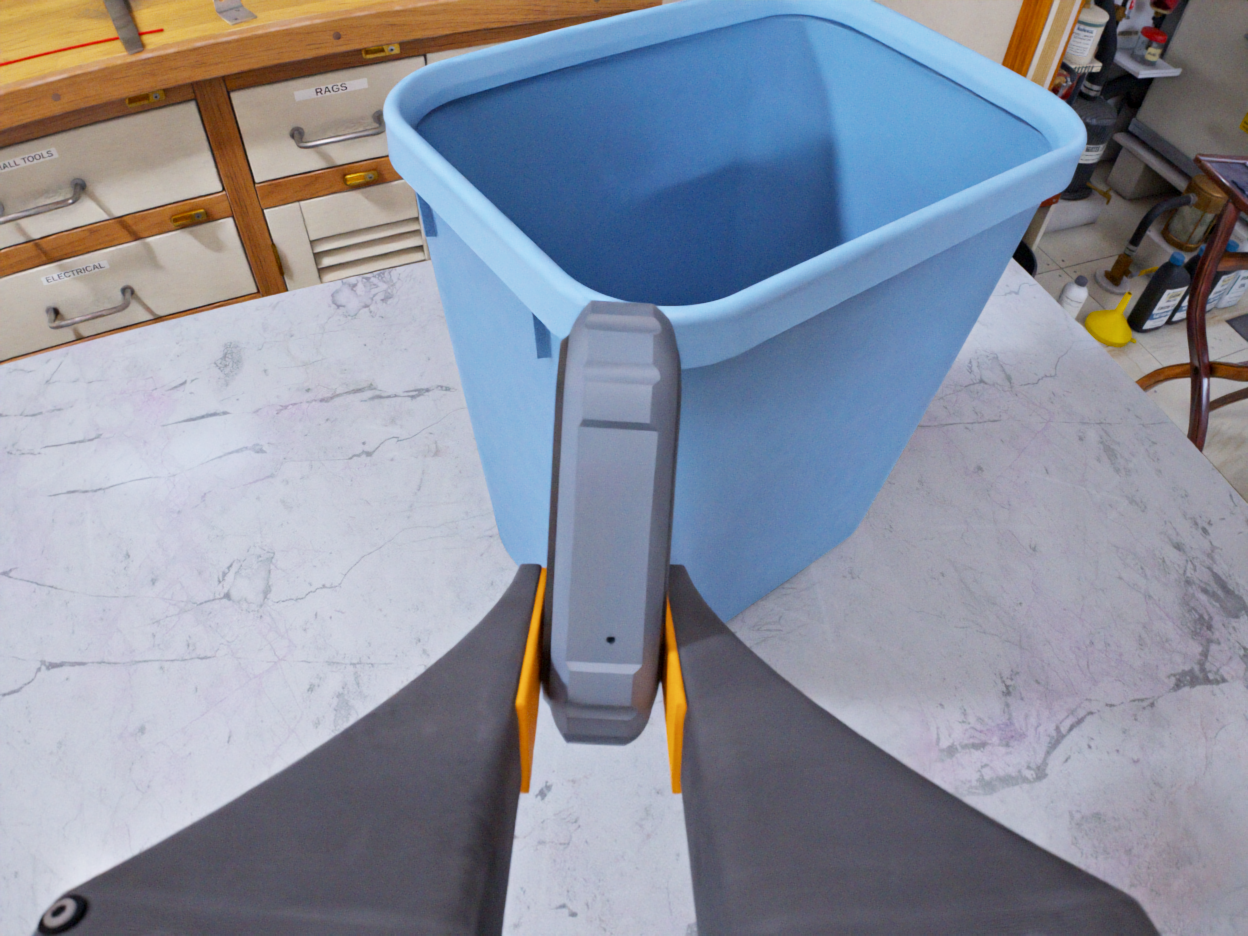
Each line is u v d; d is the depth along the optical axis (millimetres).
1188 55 2010
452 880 66
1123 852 416
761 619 505
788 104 451
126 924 57
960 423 619
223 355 630
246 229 981
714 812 76
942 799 76
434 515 543
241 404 598
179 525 527
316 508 542
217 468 559
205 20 802
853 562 535
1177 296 1847
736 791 78
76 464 555
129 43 757
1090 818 429
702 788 81
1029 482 584
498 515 480
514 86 351
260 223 983
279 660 472
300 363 627
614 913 394
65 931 56
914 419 436
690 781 87
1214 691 480
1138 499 579
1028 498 575
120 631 475
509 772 85
